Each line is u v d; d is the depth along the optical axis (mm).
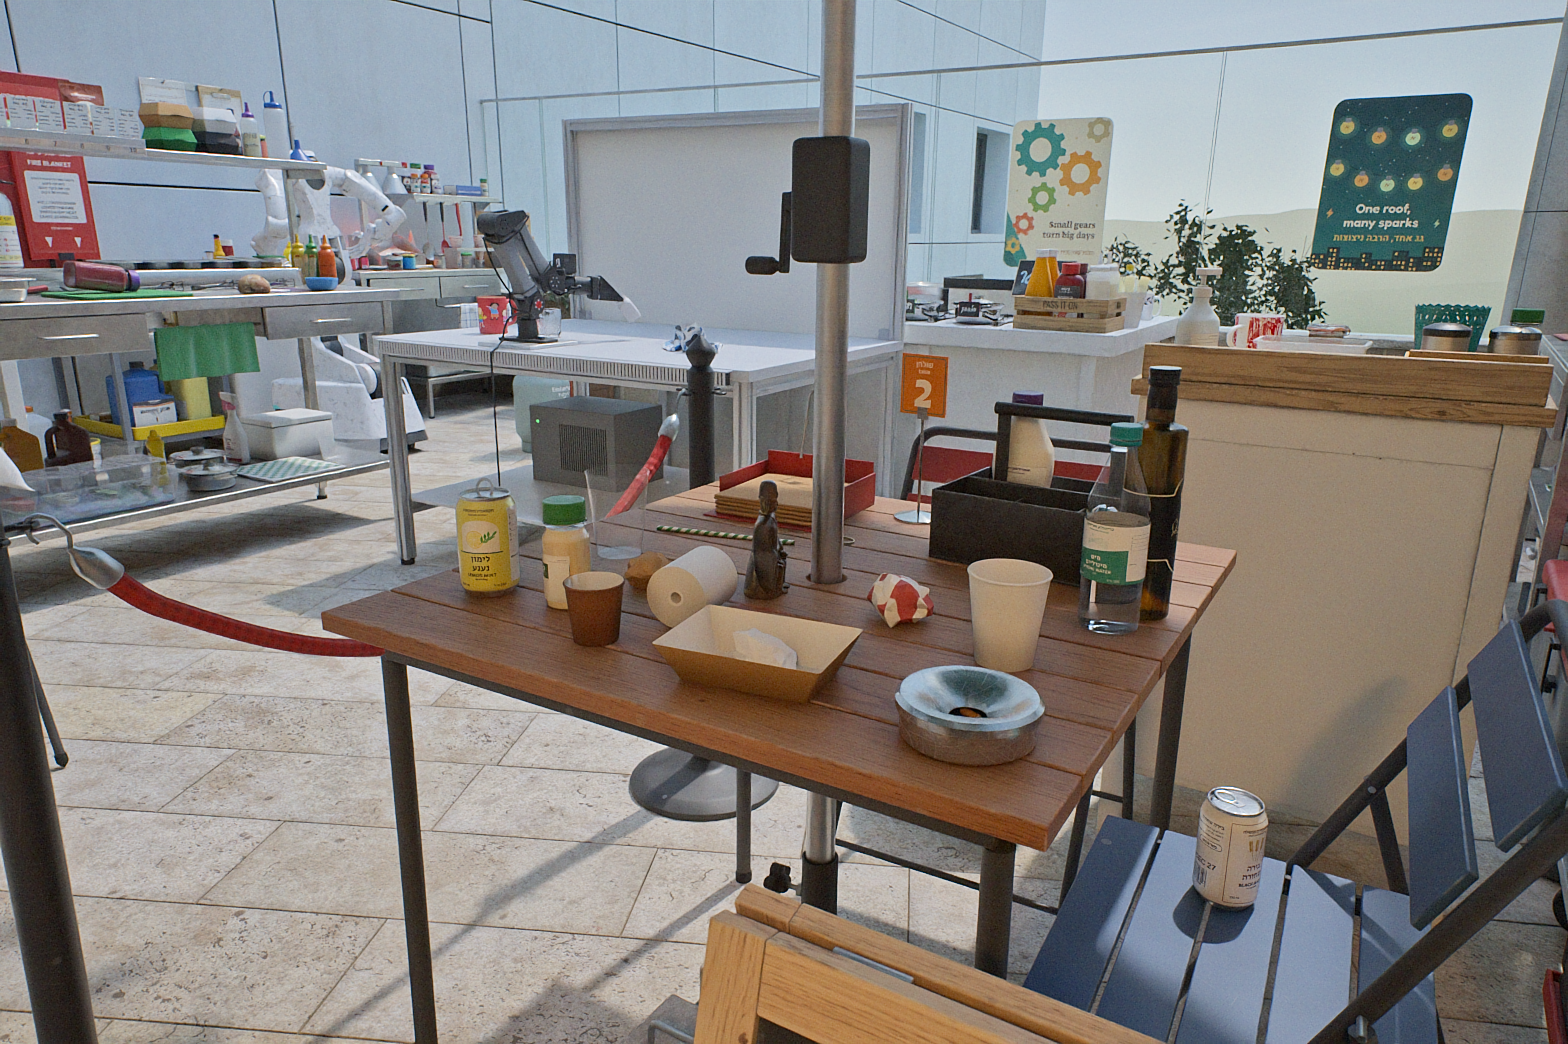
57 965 1154
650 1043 1425
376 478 4935
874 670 1002
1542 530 2531
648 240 4062
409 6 6645
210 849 2011
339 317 3889
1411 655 1739
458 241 6473
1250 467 1800
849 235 1131
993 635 992
